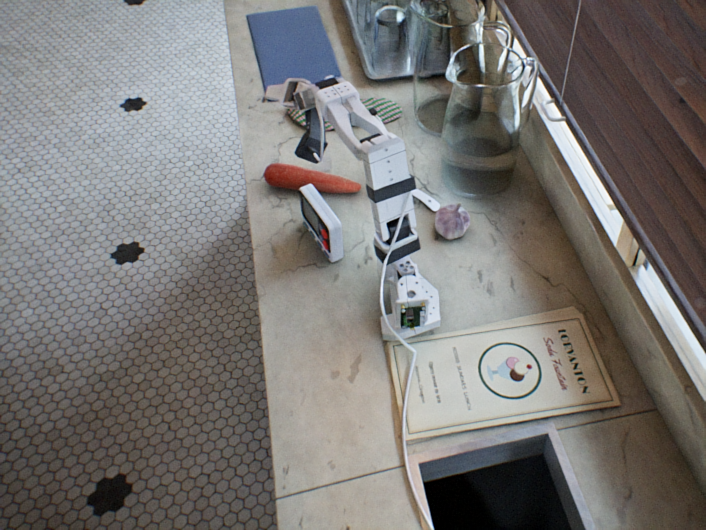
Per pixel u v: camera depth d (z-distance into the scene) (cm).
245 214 244.8
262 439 191.1
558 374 102.7
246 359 206.8
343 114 103.9
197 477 184.5
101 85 289.9
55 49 304.8
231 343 210.3
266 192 126.0
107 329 212.9
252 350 208.9
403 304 101.2
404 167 99.9
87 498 181.3
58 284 223.5
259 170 129.7
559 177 120.4
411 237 105.0
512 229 121.8
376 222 102.3
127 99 284.6
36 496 181.7
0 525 177.6
